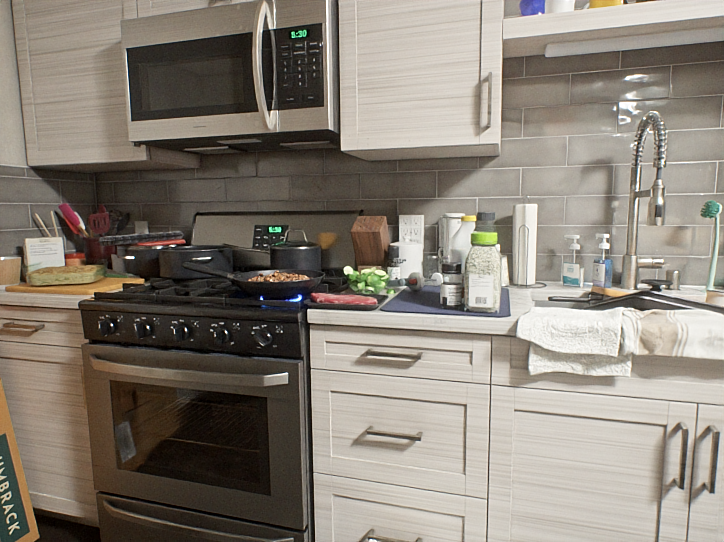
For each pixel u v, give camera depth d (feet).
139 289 5.110
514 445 4.010
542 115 5.493
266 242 6.281
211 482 4.702
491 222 5.803
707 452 3.584
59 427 5.472
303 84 4.817
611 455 3.800
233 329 4.432
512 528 4.106
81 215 7.191
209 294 5.445
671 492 3.691
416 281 4.997
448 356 4.074
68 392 5.364
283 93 4.897
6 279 5.633
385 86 4.907
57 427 5.481
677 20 4.143
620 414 3.725
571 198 5.517
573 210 5.527
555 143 5.491
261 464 4.509
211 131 5.183
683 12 4.120
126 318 4.766
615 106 5.273
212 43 5.051
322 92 4.779
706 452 3.586
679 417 3.608
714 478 3.498
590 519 3.910
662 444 3.684
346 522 4.562
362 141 5.028
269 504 4.523
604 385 3.731
